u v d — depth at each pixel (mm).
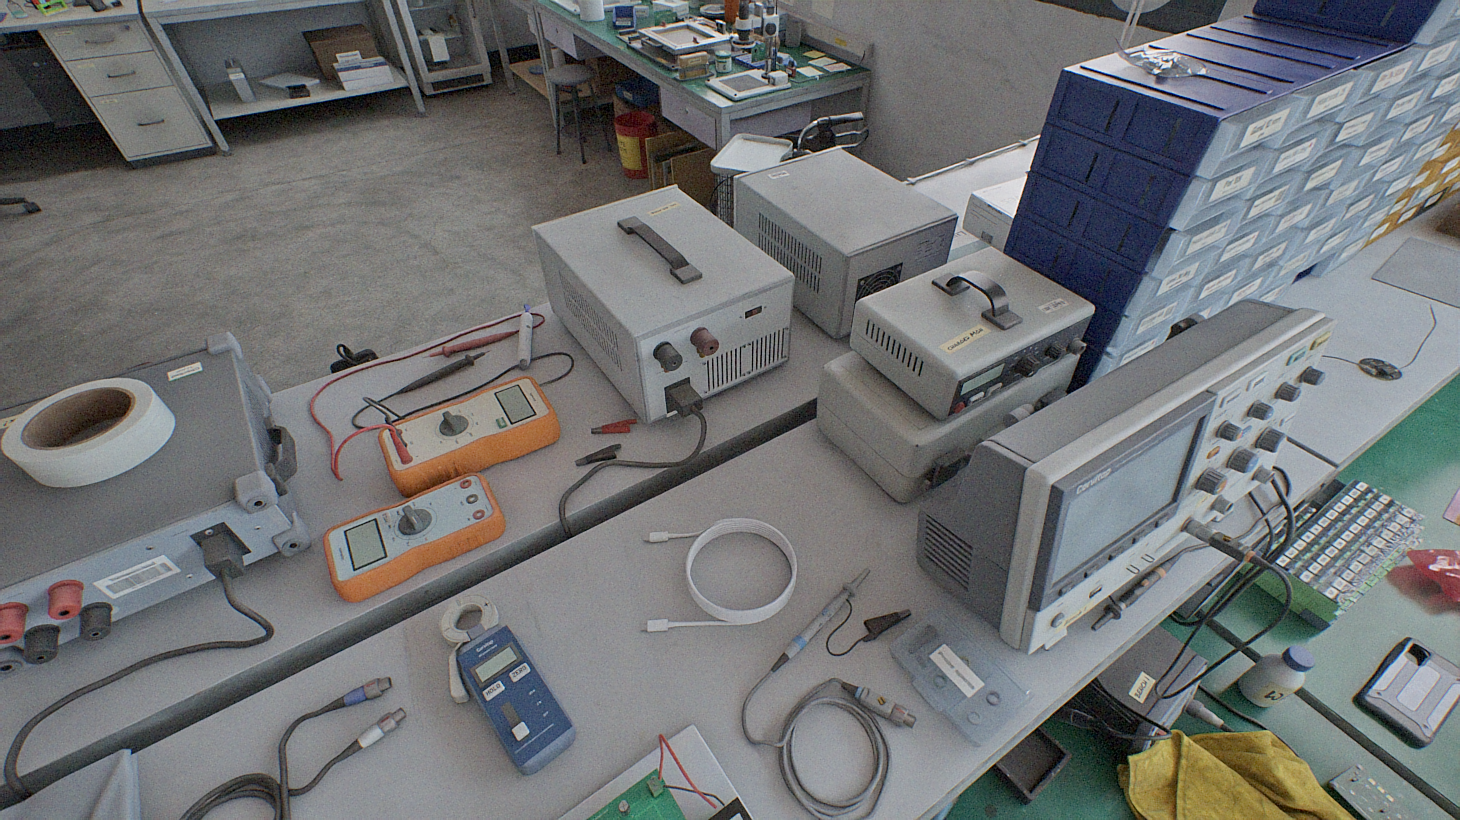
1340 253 1092
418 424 753
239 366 749
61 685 590
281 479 652
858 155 3161
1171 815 800
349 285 3081
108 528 582
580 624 632
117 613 603
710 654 611
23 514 593
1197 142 598
